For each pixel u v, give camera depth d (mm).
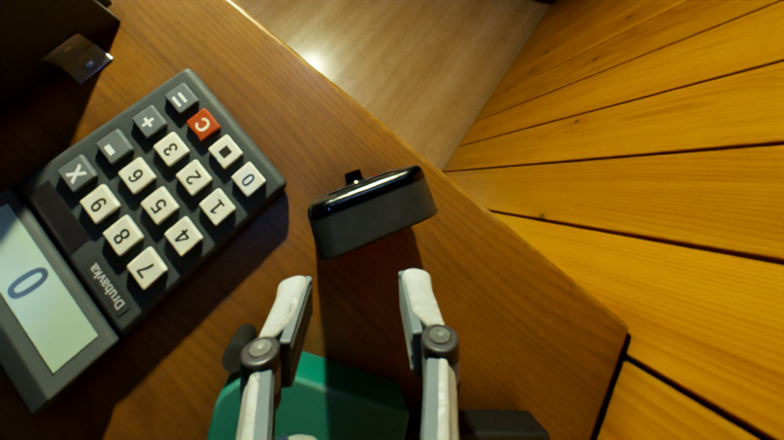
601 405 282
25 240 241
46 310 227
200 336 256
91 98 299
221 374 251
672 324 286
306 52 1284
